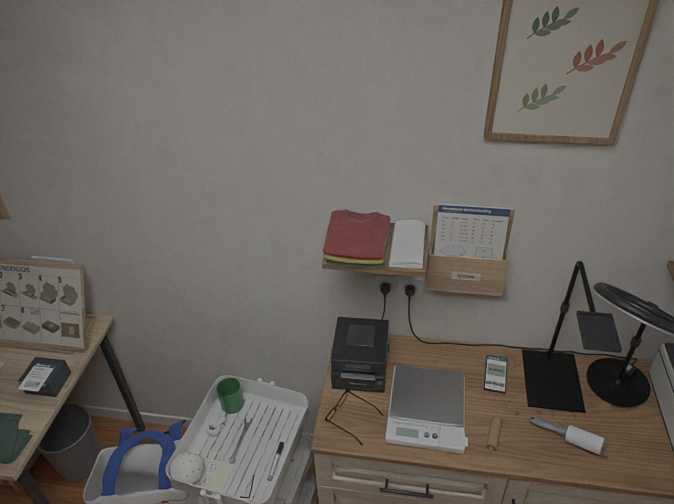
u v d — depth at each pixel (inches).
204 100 65.18
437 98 60.70
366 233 66.76
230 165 70.29
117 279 86.74
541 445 70.25
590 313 61.23
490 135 61.39
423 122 62.69
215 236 78.08
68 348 85.68
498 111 59.88
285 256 78.40
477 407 74.67
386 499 76.32
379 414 74.32
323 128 65.07
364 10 56.16
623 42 53.69
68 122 70.01
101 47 63.03
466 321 80.84
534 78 57.12
